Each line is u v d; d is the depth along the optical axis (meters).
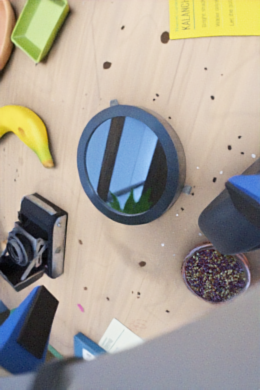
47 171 0.327
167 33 0.186
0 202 0.438
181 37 0.180
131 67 0.216
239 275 0.199
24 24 0.265
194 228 0.227
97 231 0.302
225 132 0.187
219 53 0.169
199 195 0.215
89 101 0.255
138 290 0.291
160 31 0.189
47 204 0.329
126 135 0.222
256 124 0.171
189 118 0.201
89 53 0.237
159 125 0.198
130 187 0.235
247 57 0.158
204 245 0.211
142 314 0.300
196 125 0.199
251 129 0.174
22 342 0.067
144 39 0.200
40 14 0.253
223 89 0.177
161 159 0.209
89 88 0.250
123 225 0.275
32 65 0.292
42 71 0.284
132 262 0.283
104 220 0.290
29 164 0.348
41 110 0.303
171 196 0.210
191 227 0.228
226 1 0.148
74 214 0.318
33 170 0.345
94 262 0.323
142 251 0.270
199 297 0.227
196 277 0.223
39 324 0.080
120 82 0.228
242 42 0.156
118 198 0.247
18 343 0.067
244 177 0.075
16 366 0.060
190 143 0.207
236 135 0.182
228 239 0.121
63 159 0.302
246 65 0.161
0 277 0.564
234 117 0.179
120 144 0.228
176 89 0.199
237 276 0.199
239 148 0.184
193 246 0.232
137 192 0.232
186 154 0.212
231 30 0.156
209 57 0.175
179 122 0.207
